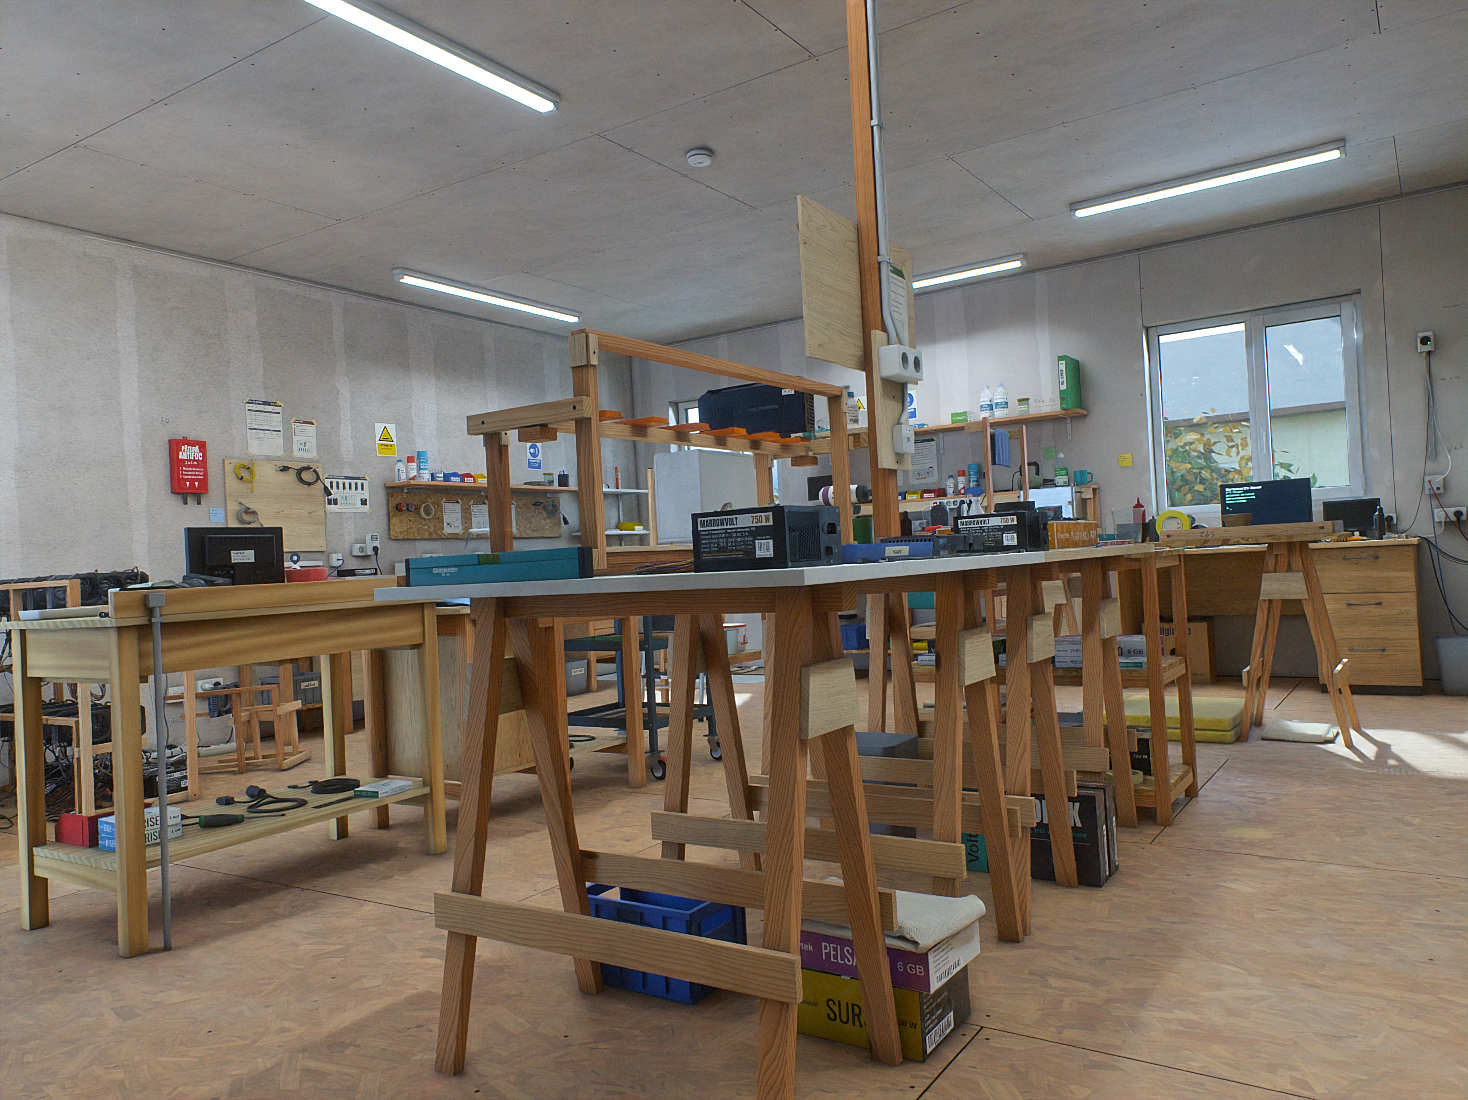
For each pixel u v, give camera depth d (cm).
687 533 570.2
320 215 507.7
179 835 269.8
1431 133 484.6
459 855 183.1
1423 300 565.2
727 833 220.8
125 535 523.4
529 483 733.7
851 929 169.6
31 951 251.8
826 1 337.0
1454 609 560.0
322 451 616.5
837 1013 179.8
